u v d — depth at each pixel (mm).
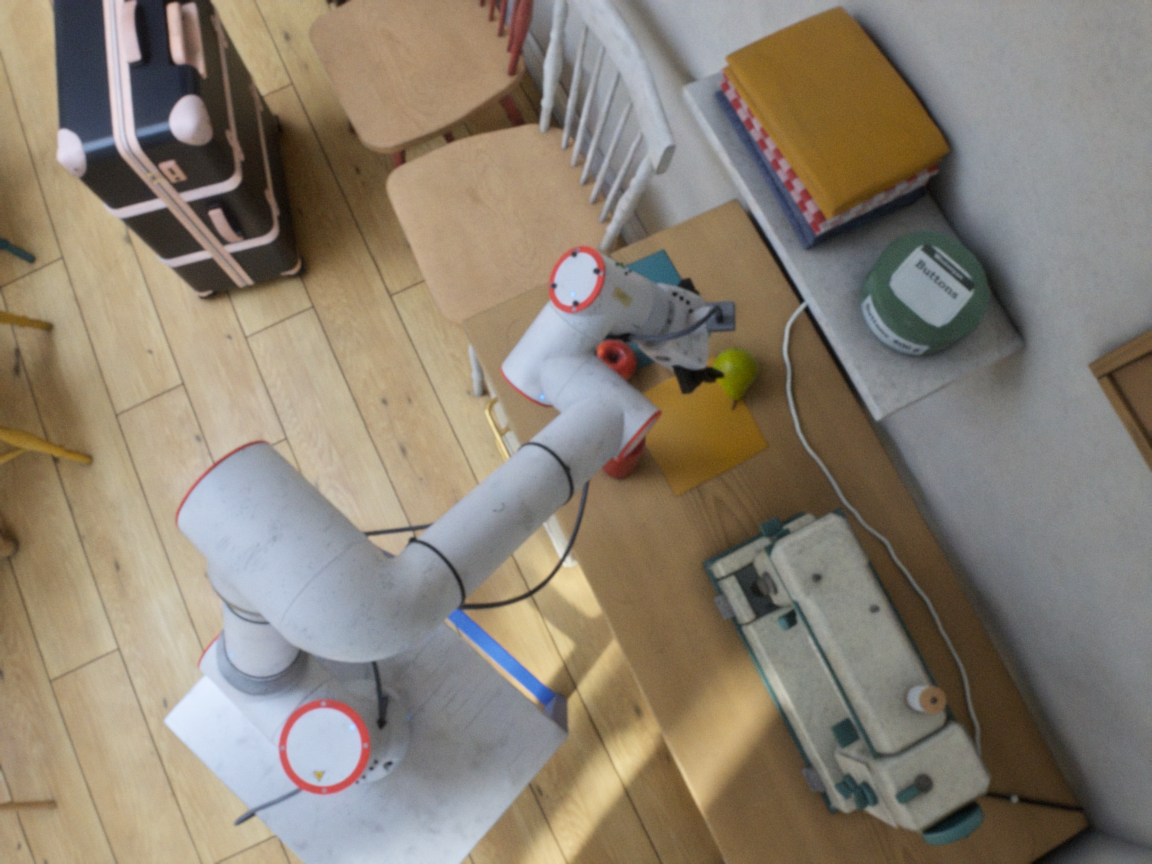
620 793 1953
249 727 1271
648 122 1382
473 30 1904
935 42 869
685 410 1377
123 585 2050
